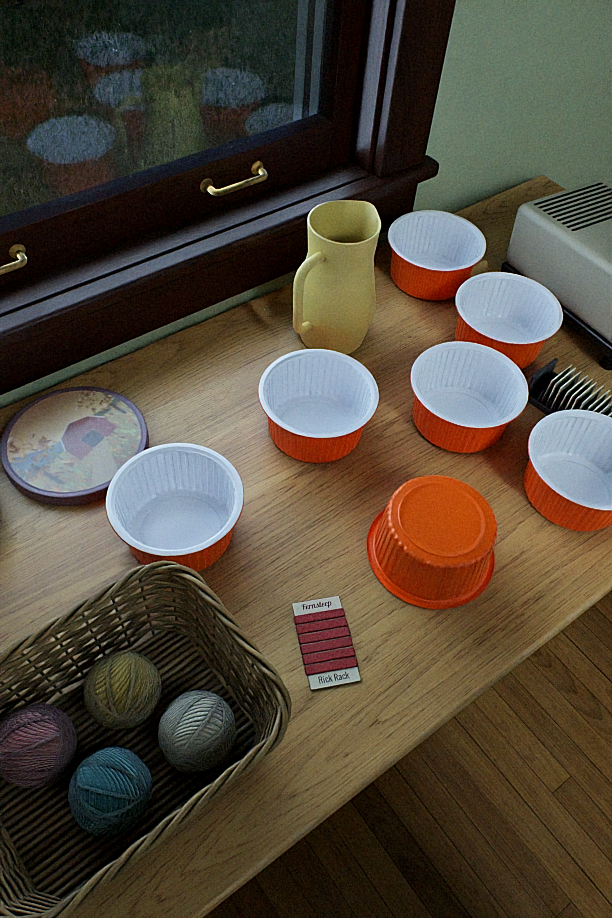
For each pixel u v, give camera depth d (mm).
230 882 683
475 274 1250
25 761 673
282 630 838
